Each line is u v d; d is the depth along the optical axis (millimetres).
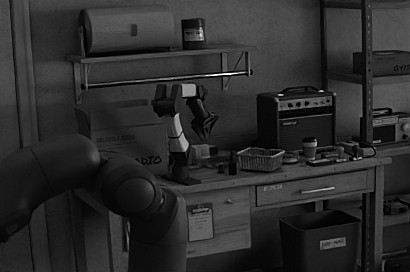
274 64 4192
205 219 3521
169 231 1621
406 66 4077
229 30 4059
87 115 3639
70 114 3820
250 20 4093
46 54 3722
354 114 4440
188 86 3503
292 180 3671
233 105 4143
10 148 3737
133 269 1648
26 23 3641
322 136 3951
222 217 3561
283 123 3850
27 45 3662
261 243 4357
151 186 1537
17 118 3724
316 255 3911
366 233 4117
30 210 1507
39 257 3874
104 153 1637
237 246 3618
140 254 1632
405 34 4480
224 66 4077
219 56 4063
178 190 3415
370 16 3892
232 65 4100
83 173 1547
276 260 4415
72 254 3950
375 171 3834
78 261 3878
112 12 3608
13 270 3847
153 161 3604
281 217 4072
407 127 4209
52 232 3890
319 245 3903
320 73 4308
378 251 3928
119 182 1517
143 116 3545
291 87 3899
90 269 4001
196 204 3500
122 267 3412
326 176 3729
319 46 4276
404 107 4565
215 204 3536
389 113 4219
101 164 1583
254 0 4082
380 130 4156
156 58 3936
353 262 4000
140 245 1629
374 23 4386
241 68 4123
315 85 4310
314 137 3811
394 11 4424
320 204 4357
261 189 3607
